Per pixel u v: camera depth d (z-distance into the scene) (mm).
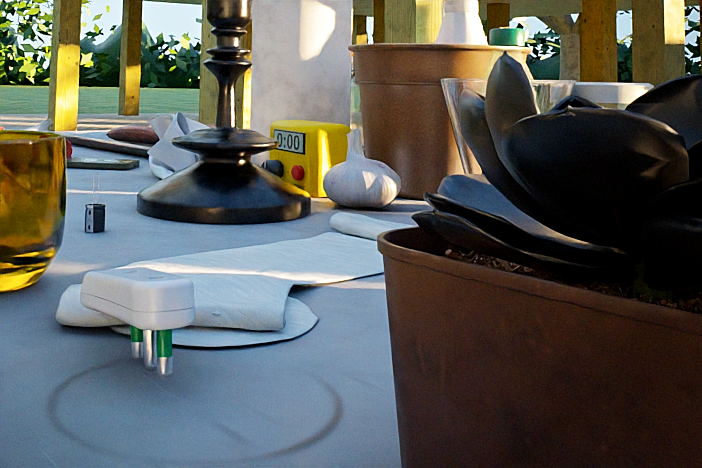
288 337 309
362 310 352
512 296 142
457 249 191
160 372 256
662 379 121
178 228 540
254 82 900
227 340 301
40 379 264
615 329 127
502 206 201
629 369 125
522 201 180
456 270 151
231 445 219
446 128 680
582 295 130
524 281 139
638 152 130
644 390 123
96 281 289
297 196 594
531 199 178
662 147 128
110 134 1238
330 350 299
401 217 598
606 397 128
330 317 341
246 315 311
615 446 127
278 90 870
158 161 826
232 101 623
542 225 193
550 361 136
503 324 144
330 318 340
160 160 798
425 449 159
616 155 132
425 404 159
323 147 690
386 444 221
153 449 215
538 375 138
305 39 868
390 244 166
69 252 459
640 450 124
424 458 160
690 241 120
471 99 189
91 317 313
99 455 211
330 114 869
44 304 352
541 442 138
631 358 125
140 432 226
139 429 228
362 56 726
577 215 150
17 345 297
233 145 586
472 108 186
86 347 297
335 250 462
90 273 298
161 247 478
